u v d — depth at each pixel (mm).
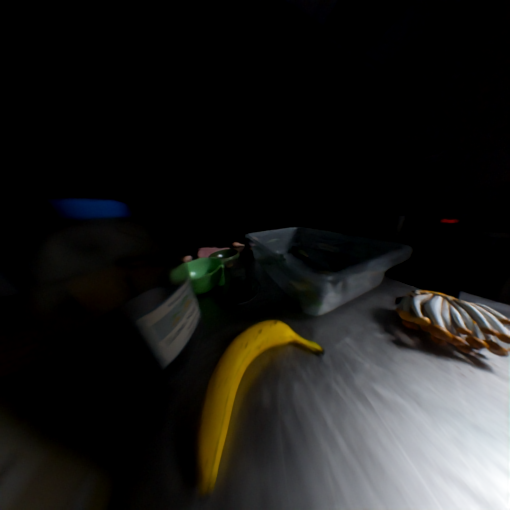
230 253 506
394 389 128
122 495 86
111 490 88
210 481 83
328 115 1419
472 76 944
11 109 1245
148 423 117
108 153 1603
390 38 1115
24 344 1069
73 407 130
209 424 100
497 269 990
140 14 701
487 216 991
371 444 99
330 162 2201
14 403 706
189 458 99
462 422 105
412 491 81
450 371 138
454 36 978
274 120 2104
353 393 128
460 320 151
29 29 619
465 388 124
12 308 1568
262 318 229
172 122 1745
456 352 154
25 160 1424
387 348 165
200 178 2095
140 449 104
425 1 910
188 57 826
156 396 136
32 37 647
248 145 2234
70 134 1439
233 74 943
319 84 1218
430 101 1140
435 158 1173
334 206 2289
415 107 1227
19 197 1482
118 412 125
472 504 76
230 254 506
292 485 86
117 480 91
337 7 917
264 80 1032
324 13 944
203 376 151
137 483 90
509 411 108
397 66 1283
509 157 878
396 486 83
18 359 947
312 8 916
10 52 1011
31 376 833
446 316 161
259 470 92
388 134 1447
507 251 942
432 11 962
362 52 1212
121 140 1614
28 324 1290
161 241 2136
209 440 95
